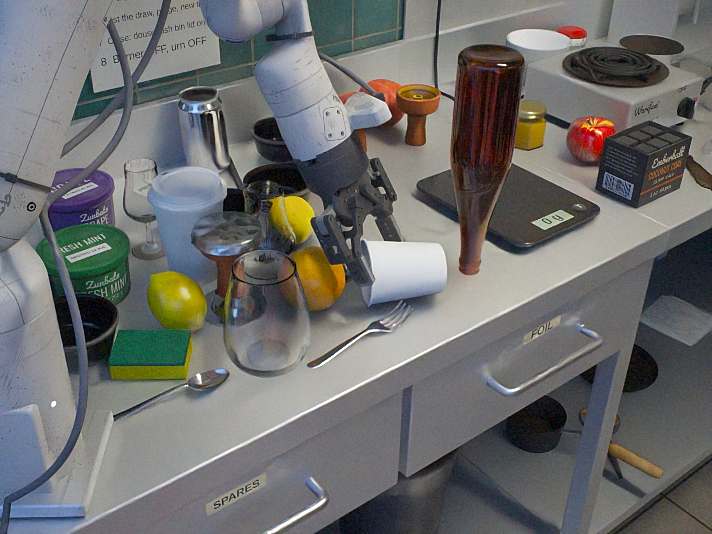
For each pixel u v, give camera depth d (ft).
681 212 4.061
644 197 4.077
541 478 5.720
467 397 3.523
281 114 2.962
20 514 2.460
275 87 2.902
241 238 3.100
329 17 4.691
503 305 3.404
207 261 3.420
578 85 4.665
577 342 3.913
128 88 2.329
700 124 4.930
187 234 3.305
